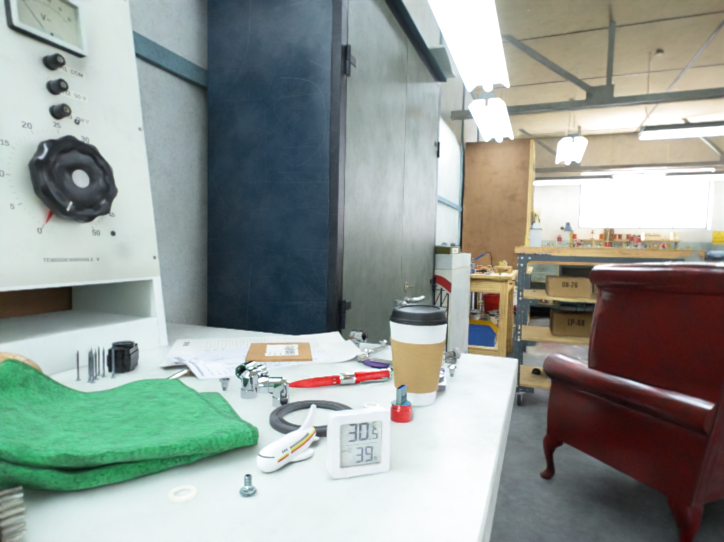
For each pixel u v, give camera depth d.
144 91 1.025
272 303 1.129
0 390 0.420
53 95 0.641
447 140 4.202
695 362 1.551
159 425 0.404
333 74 1.042
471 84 3.108
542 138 7.822
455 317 2.197
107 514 0.300
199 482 0.341
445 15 2.207
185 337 0.852
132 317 0.768
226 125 1.153
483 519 0.304
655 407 1.644
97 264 0.677
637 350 1.733
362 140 1.176
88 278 0.662
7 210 0.571
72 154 0.623
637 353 1.733
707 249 7.063
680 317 1.593
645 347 1.705
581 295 3.073
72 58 0.673
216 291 1.188
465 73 2.899
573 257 3.004
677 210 7.267
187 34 1.139
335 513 0.305
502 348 3.800
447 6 2.149
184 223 1.155
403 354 0.502
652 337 1.681
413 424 0.460
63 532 0.281
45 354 0.596
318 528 0.289
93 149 0.649
